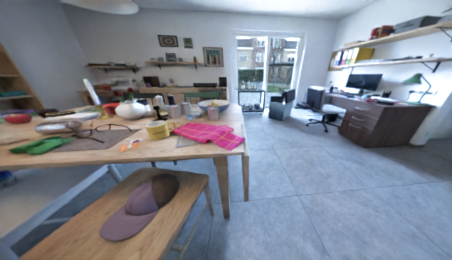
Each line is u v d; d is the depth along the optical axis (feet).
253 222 2.462
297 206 2.769
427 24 4.219
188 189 1.895
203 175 2.159
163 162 4.095
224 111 3.352
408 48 5.088
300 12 7.394
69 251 1.226
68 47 6.906
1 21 4.938
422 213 2.655
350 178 3.537
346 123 5.652
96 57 7.745
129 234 1.335
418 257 2.010
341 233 2.305
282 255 2.016
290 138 5.724
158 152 1.585
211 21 7.617
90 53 7.630
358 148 4.994
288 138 5.722
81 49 7.489
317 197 2.978
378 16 6.113
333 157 4.436
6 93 4.521
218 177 1.986
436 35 4.374
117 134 2.026
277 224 2.433
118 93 2.368
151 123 1.941
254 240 2.195
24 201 1.695
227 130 2.138
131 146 1.703
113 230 1.346
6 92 4.527
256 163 4.094
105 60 7.858
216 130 2.071
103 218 1.506
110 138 1.898
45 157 1.470
